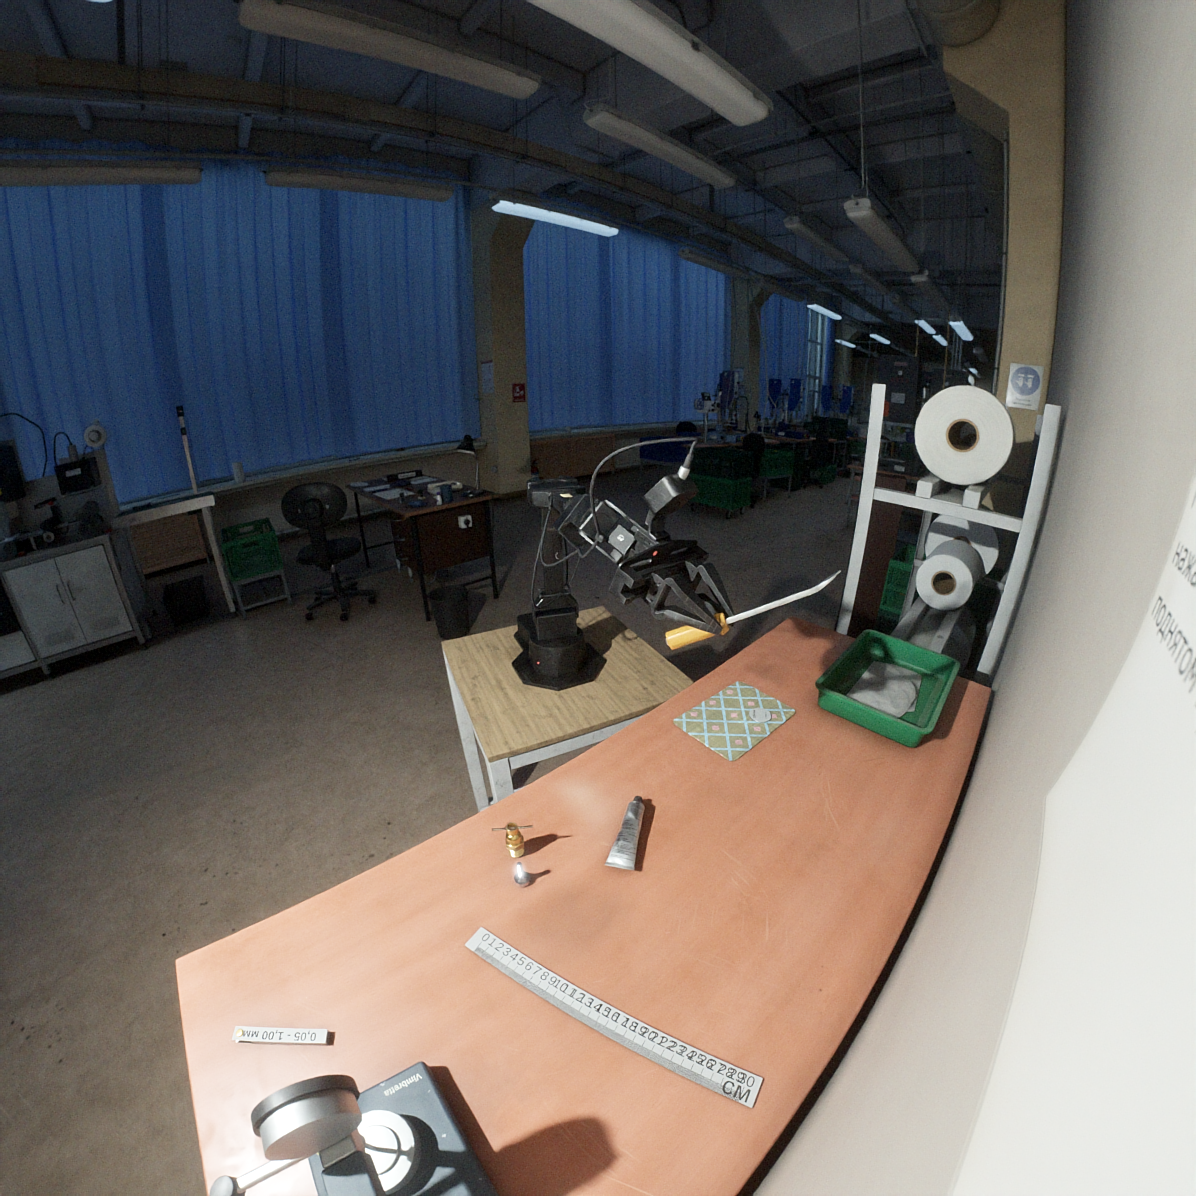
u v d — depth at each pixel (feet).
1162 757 0.313
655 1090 0.926
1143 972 0.196
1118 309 0.976
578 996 1.202
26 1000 2.114
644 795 2.057
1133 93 0.700
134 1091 1.848
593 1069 0.989
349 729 6.433
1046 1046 0.251
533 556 13.462
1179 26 0.375
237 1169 0.618
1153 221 0.612
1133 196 0.772
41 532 6.562
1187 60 0.366
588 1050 1.043
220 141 9.988
